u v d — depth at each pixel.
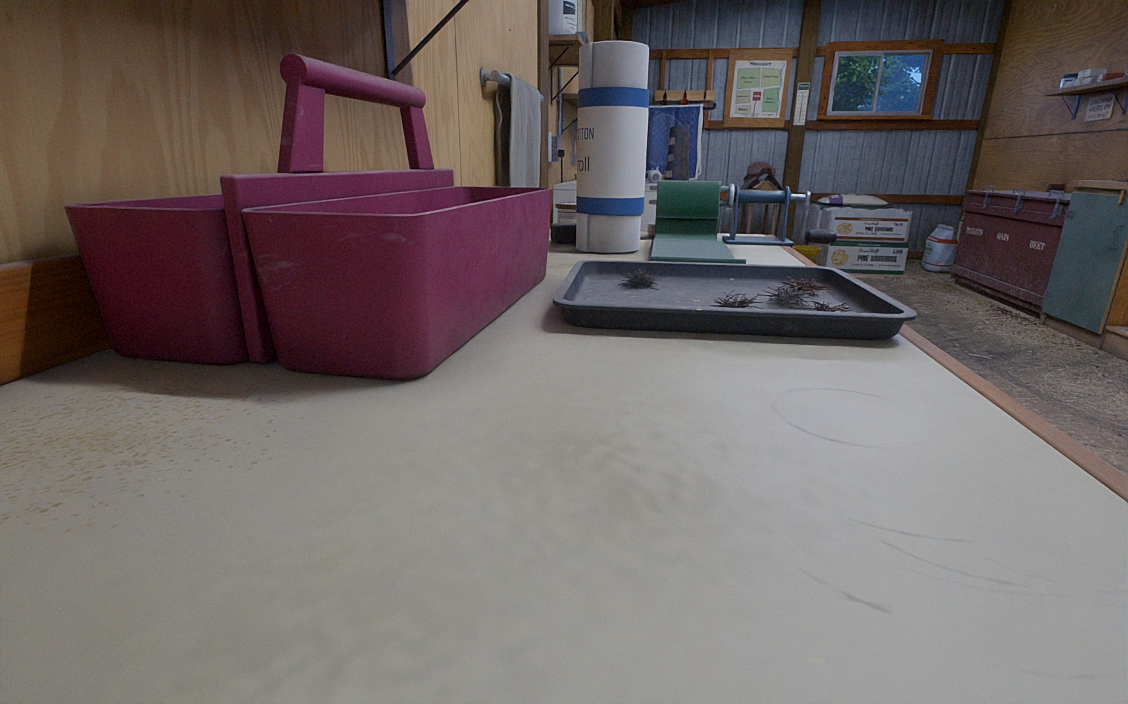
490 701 0.154
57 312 0.393
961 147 6.009
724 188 1.025
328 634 0.176
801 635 0.177
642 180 0.883
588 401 0.348
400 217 0.335
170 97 0.494
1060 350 3.306
